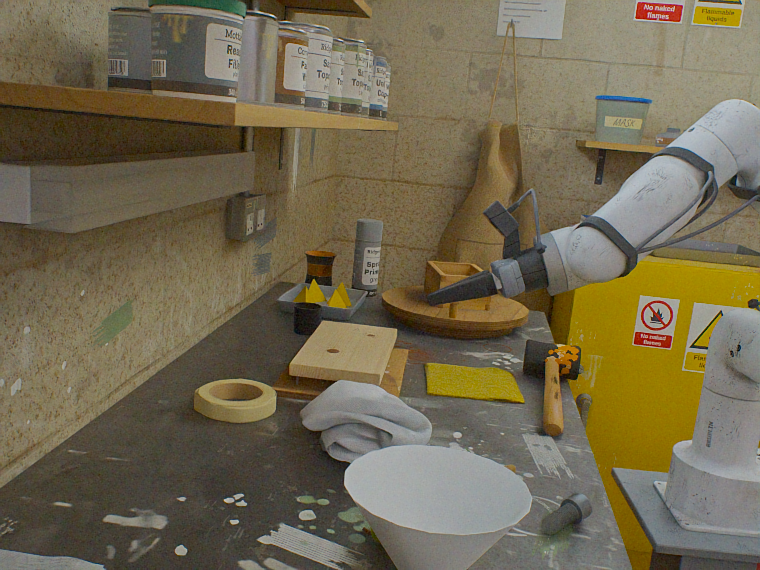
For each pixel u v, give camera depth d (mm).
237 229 1525
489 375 1377
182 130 1250
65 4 869
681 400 2206
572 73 2490
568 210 2579
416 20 2519
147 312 1194
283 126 803
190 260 1353
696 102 2460
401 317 1704
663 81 2460
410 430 996
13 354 846
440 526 676
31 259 860
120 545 758
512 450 1074
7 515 793
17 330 849
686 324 2161
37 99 663
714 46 2420
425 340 1589
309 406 1074
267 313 1688
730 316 978
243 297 1705
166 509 833
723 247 2478
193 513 830
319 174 2371
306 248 2306
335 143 2573
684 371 2189
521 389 1337
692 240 2484
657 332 2175
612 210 865
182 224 1297
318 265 1914
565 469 1028
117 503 836
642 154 2513
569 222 2587
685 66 2443
